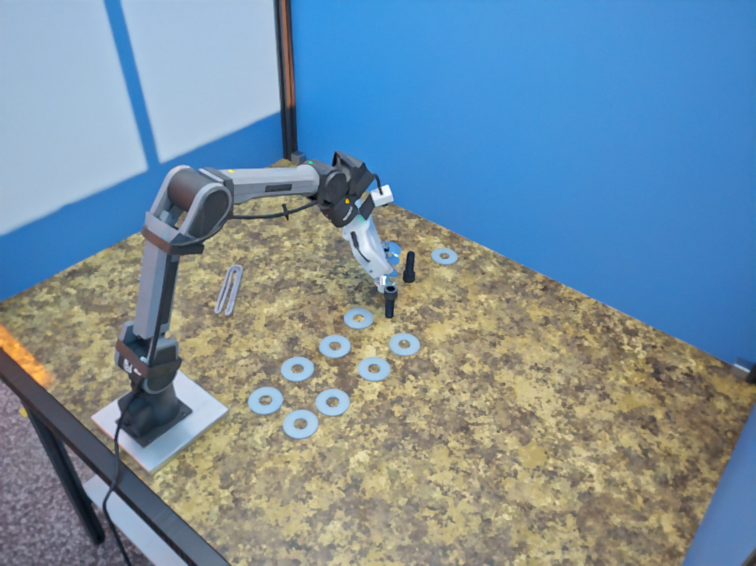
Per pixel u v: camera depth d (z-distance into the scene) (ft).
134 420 3.343
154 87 4.498
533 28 3.864
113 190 4.599
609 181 4.036
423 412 3.727
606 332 4.299
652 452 3.578
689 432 3.694
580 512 3.280
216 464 3.409
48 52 3.826
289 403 3.738
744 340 3.980
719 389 3.953
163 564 5.109
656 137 3.713
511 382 3.929
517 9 3.870
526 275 4.726
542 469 3.466
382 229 5.095
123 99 4.349
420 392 3.840
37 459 6.645
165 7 4.298
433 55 4.413
